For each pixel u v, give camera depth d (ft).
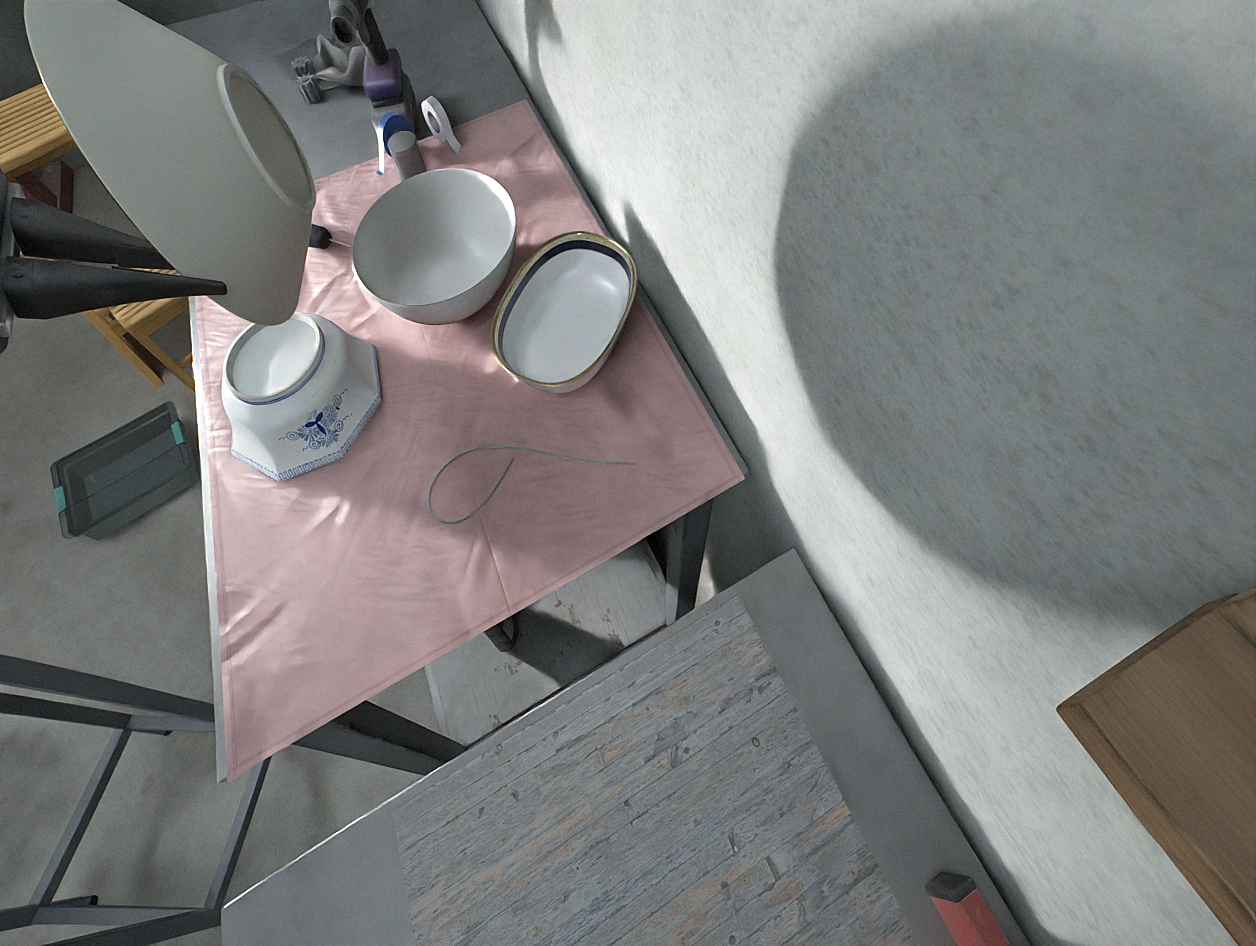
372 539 2.252
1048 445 1.057
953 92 0.997
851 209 1.325
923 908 1.636
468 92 3.656
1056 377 0.998
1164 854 1.162
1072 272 0.915
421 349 2.688
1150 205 0.798
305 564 2.218
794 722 1.865
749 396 2.214
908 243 1.200
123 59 1.356
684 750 1.845
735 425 2.450
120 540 5.509
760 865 1.692
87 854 4.340
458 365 2.631
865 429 1.571
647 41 1.992
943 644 1.575
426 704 4.666
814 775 1.792
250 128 1.554
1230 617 0.835
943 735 1.739
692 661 1.971
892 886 1.662
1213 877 0.722
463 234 2.933
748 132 1.607
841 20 1.170
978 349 1.127
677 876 1.691
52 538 5.558
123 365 6.520
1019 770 1.465
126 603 5.214
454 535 2.241
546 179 3.210
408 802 1.818
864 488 1.676
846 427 1.655
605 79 2.480
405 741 2.928
